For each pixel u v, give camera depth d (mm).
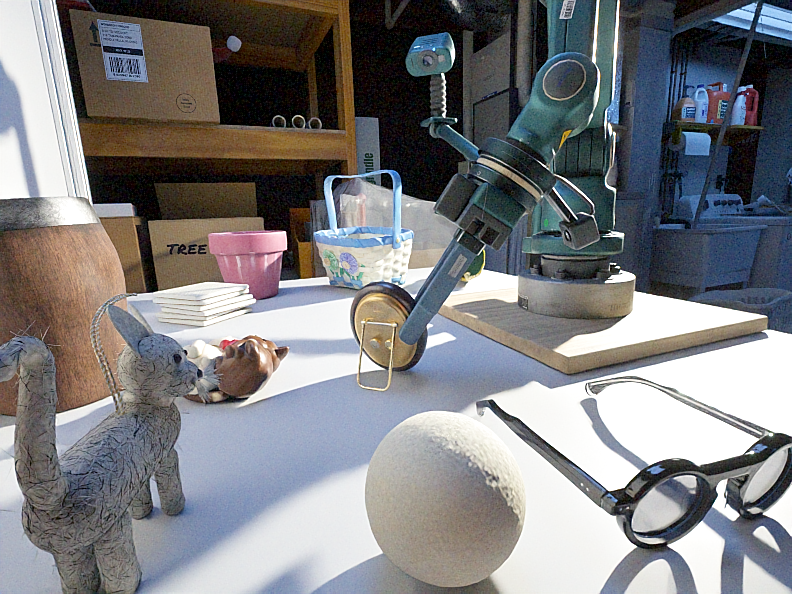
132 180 2281
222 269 767
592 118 488
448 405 336
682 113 2925
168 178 2348
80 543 153
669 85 3066
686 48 3070
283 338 534
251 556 194
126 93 1157
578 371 388
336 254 806
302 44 1735
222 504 229
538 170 314
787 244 2595
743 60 2235
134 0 1420
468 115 2387
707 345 453
